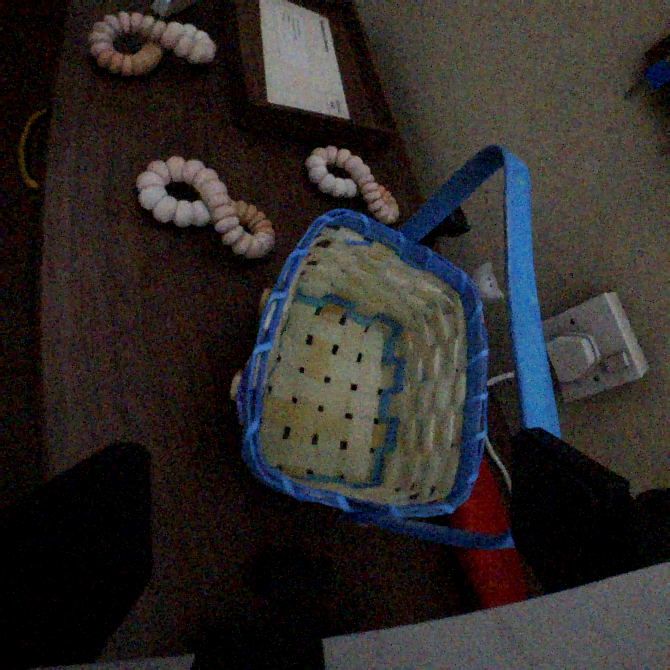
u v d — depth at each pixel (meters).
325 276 0.320
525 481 0.087
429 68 0.594
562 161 0.460
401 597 0.269
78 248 0.228
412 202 0.527
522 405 0.144
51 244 0.216
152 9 0.352
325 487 0.220
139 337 0.235
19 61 0.827
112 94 0.288
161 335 0.246
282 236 0.361
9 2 0.853
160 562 0.184
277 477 0.171
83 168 0.250
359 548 0.269
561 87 0.463
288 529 0.243
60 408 0.185
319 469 0.277
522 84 0.495
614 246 0.421
